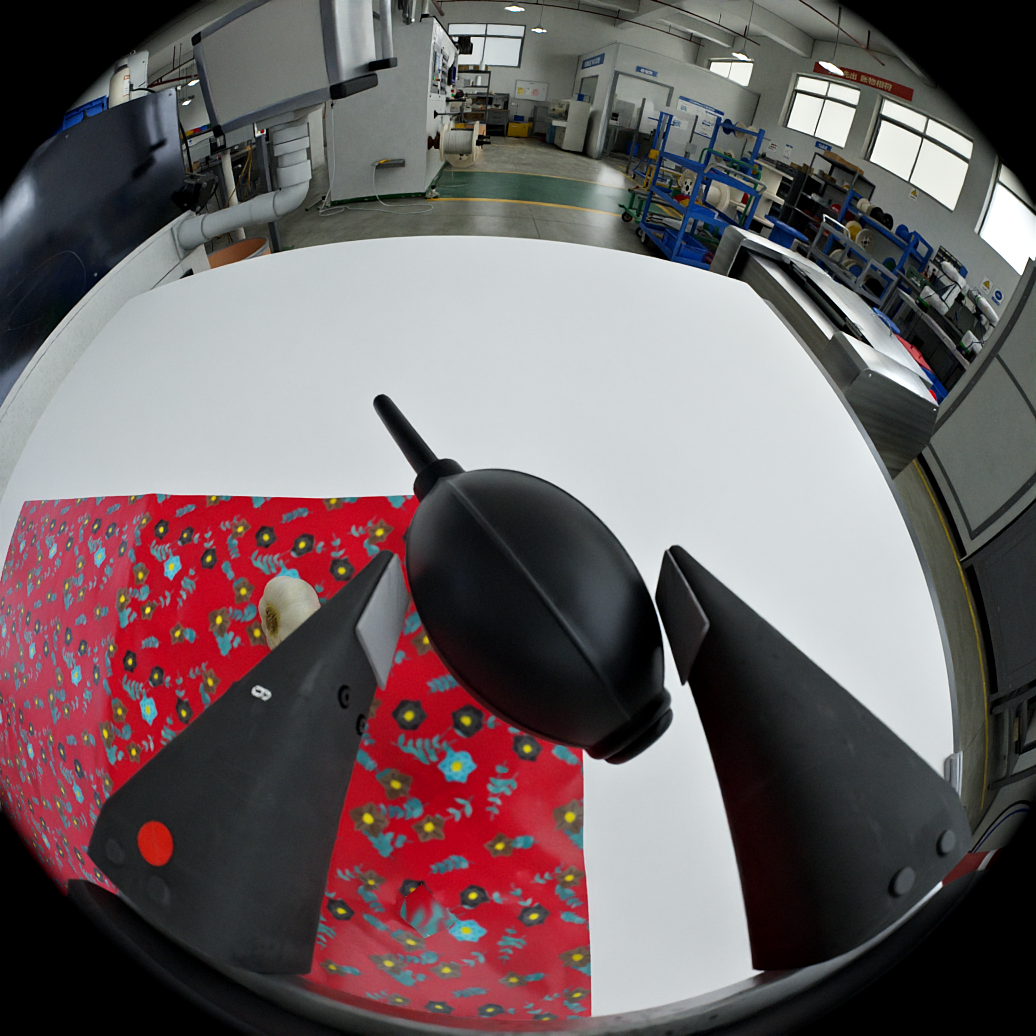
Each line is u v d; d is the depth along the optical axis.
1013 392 0.712
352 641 0.067
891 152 1.658
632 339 0.411
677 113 3.589
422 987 0.092
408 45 1.366
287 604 0.184
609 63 3.580
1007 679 0.632
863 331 0.611
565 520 0.090
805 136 2.991
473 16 3.646
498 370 0.355
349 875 0.136
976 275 1.327
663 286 0.512
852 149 2.256
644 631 0.081
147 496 0.241
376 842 0.152
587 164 4.755
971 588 1.134
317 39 0.285
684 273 0.562
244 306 0.404
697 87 3.614
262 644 0.204
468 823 0.167
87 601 0.183
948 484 1.343
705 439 0.338
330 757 0.051
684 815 0.174
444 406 0.323
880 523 0.316
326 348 0.356
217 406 0.305
